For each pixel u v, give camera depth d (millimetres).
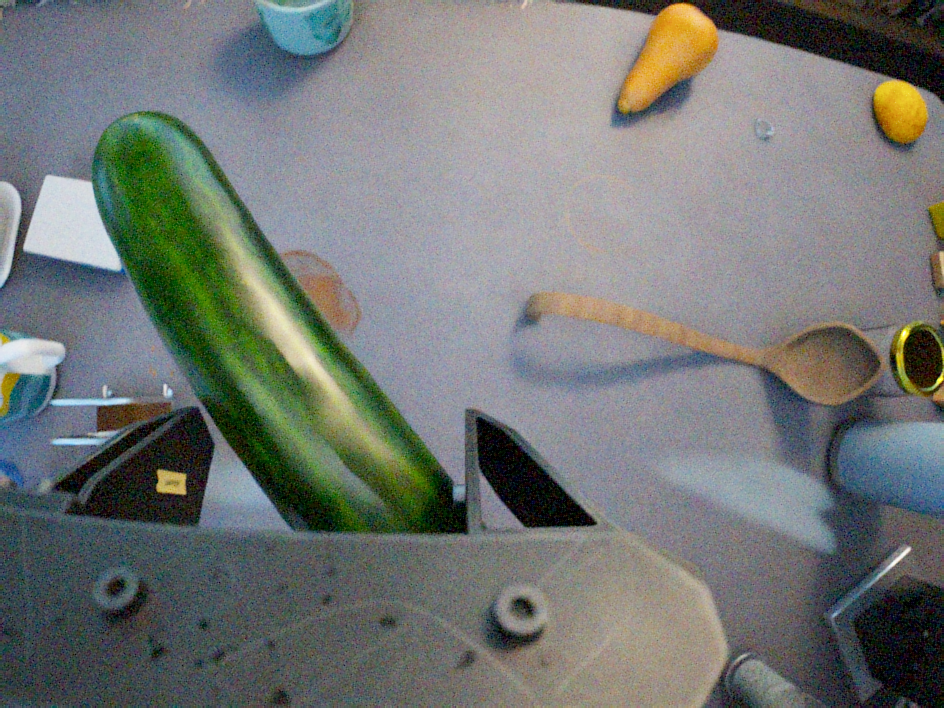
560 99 444
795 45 1344
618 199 442
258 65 416
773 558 436
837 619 425
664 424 432
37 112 390
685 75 425
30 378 341
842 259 466
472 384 417
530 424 420
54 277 384
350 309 410
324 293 408
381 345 411
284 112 415
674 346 438
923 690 343
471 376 417
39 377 352
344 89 423
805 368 425
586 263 435
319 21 370
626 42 456
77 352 382
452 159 428
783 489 441
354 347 409
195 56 410
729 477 436
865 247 471
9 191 368
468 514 76
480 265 424
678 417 434
